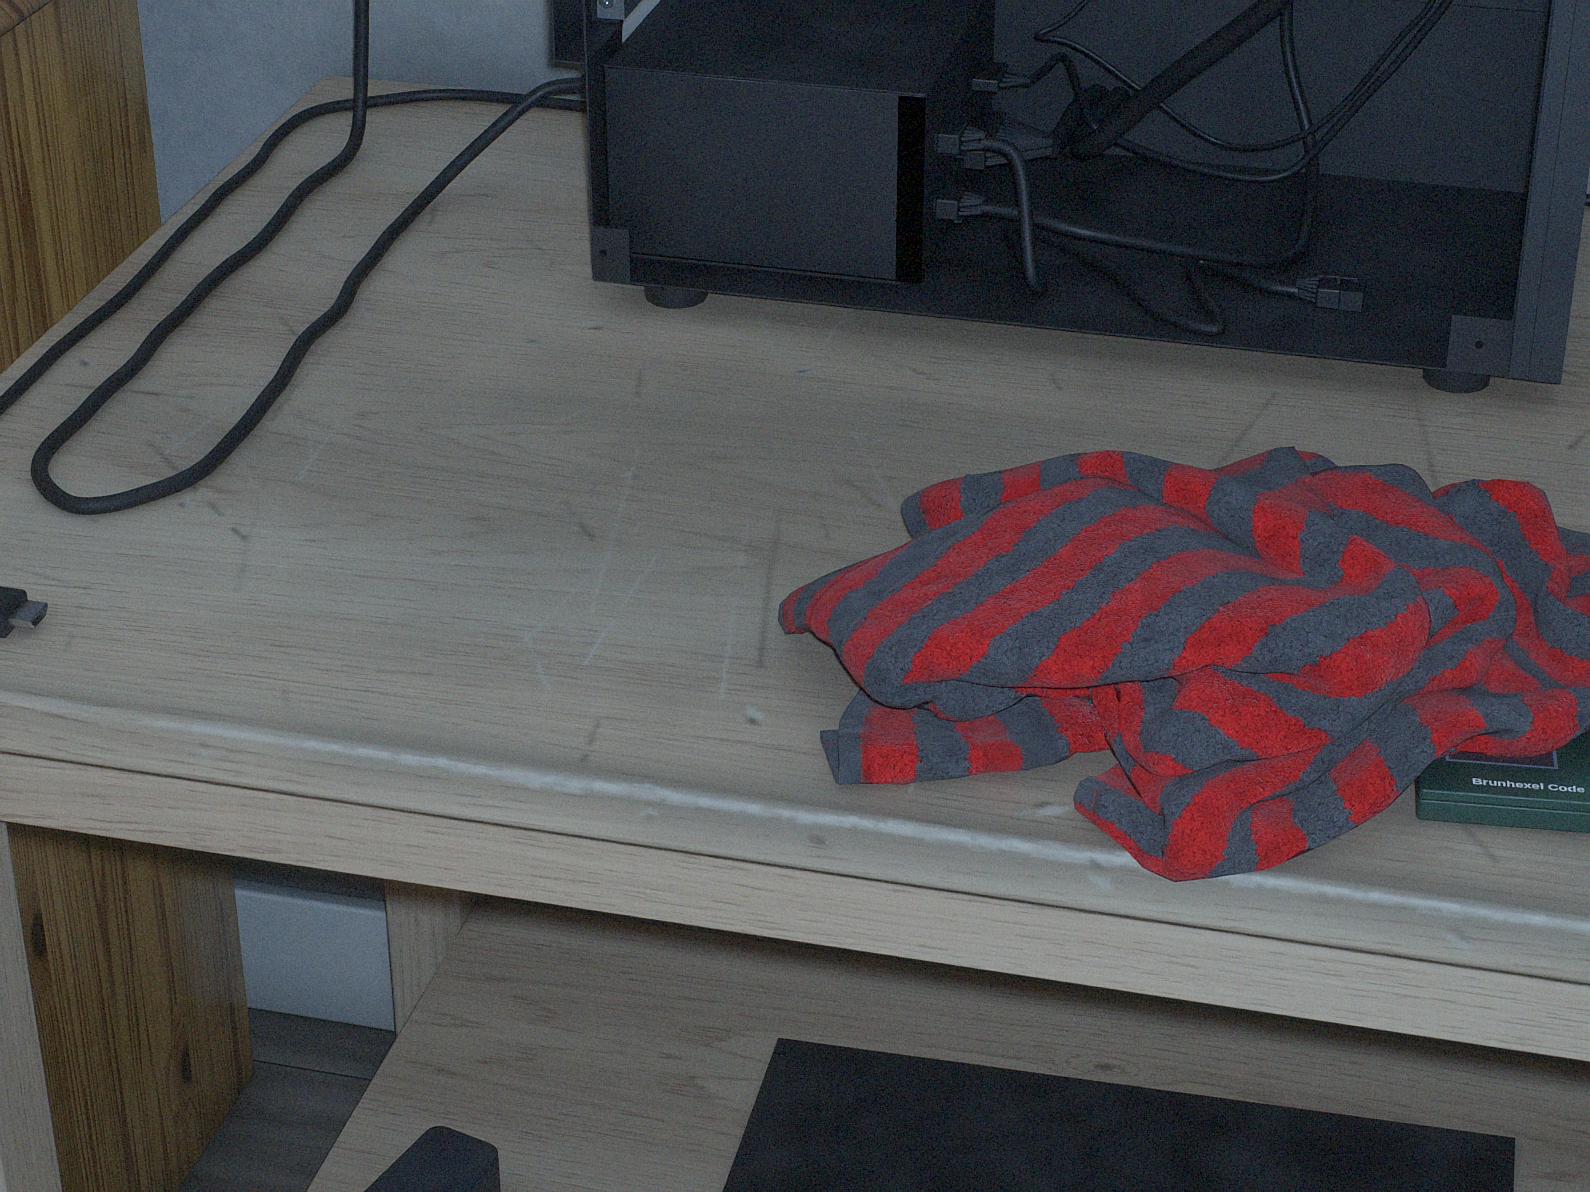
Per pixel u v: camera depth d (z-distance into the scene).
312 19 1.618
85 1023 1.646
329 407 1.284
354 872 1.142
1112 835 1.010
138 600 1.147
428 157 1.519
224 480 1.229
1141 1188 1.585
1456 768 1.025
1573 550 1.166
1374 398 1.290
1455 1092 1.656
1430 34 1.416
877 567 1.074
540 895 1.126
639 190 1.356
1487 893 0.987
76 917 1.620
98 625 1.132
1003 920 1.080
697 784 1.041
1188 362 1.320
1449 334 1.309
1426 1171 1.596
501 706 1.084
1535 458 1.244
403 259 1.413
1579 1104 1.647
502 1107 1.645
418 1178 1.534
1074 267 1.368
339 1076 1.889
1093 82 1.467
